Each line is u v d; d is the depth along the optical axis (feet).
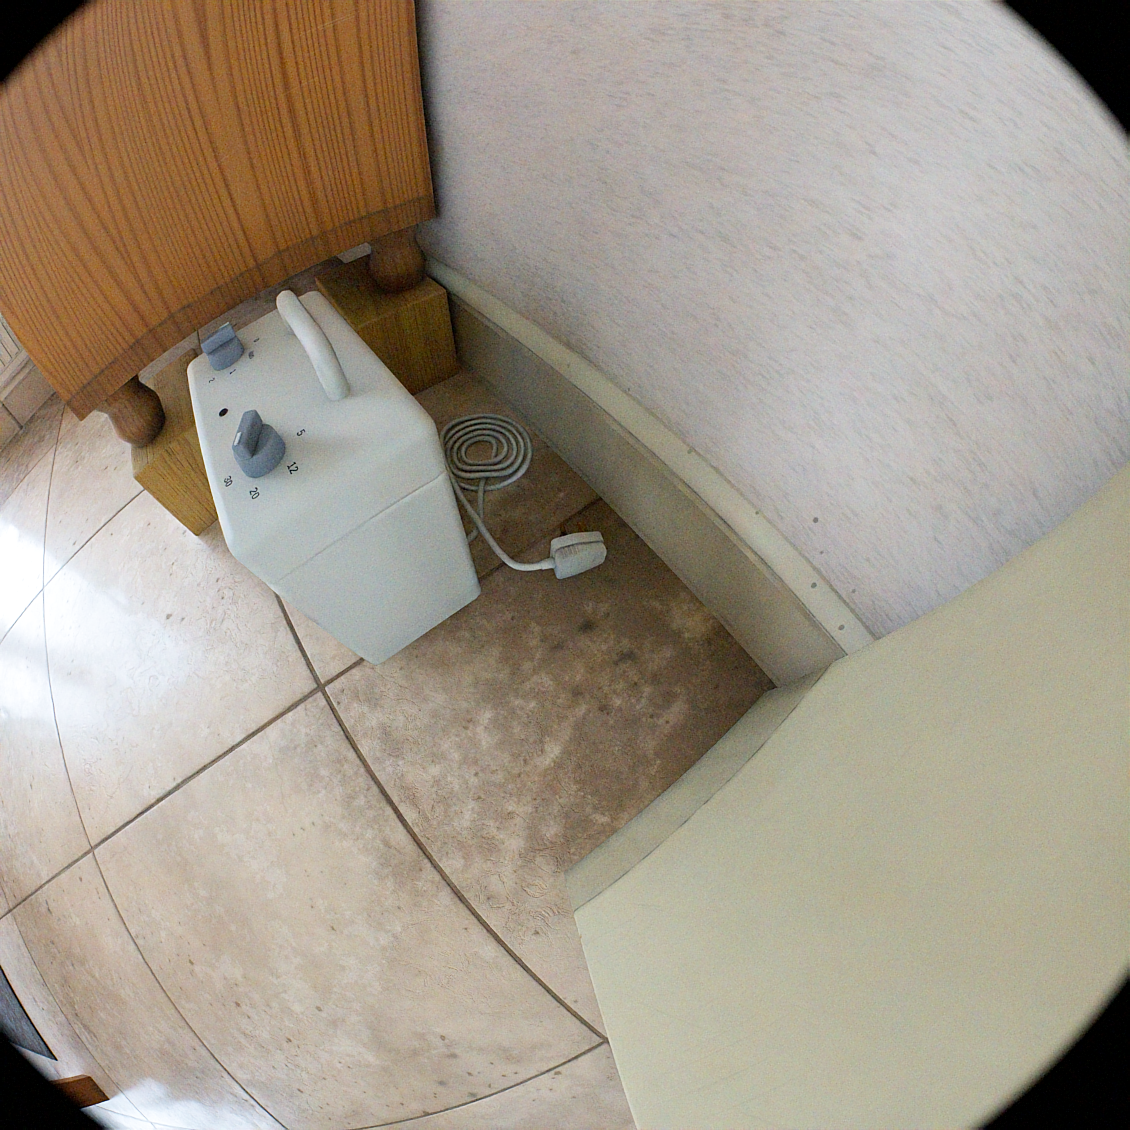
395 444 0.712
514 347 1.499
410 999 0.853
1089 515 0.260
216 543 1.536
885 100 0.249
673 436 1.167
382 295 1.527
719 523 1.165
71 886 0.758
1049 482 0.381
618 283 0.988
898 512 0.707
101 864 0.869
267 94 0.576
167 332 0.951
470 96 0.824
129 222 0.599
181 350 2.207
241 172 0.738
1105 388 0.219
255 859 1.024
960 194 0.272
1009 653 0.315
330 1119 0.492
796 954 0.241
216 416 0.748
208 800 1.093
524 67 0.640
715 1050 0.180
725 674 1.348
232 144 0.645
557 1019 0.840
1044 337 0.287
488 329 1.568
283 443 0.690
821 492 0.863
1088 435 0.280
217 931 0.868
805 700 0.900
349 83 0.690
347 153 0.899
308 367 0.800
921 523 0.667
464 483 1.636
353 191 1.025
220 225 0.827
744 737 1.055
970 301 0.372
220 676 1.297
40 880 0.693
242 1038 0.642
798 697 0.965
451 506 0.947
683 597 1.468
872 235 0.445
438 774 1.204
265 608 1.420
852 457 0.744
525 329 1.403
